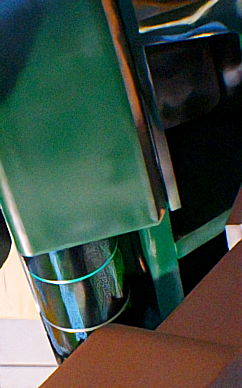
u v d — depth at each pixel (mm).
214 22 118
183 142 140
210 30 118
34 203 109
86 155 106
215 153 136
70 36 100
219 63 136
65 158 106
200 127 141
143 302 141
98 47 100
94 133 105
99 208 110
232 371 67
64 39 100
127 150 106
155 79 139
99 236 112
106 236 113
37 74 102
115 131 105
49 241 113
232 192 130
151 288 137
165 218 124
